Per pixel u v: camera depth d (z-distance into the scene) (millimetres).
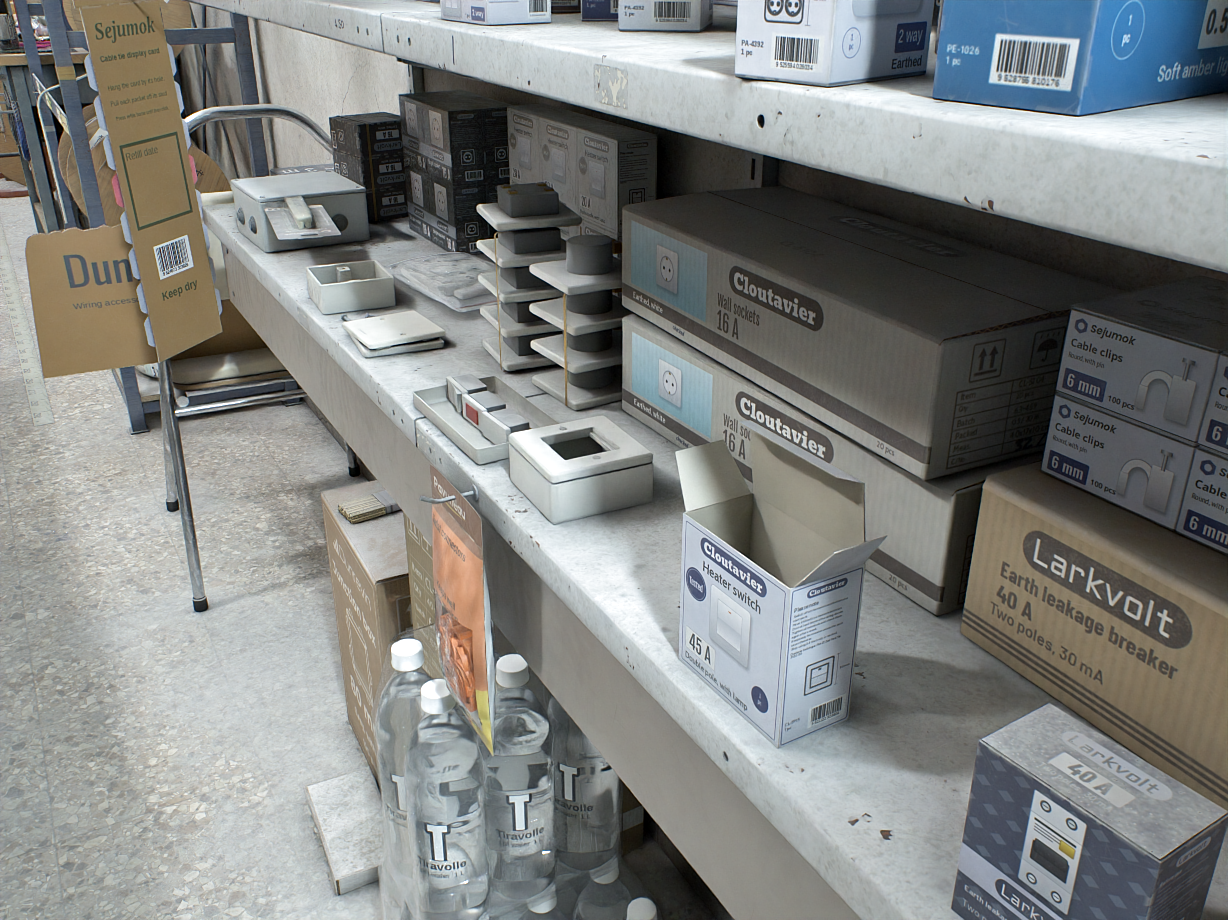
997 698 639
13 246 4796
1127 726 594
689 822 717
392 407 1063
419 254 1530
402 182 1706
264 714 1925
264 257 1514
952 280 733
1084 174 339
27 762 1819
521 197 1058
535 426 989
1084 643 608
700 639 644
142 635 2143
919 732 611
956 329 651
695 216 913
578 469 817
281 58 2661
